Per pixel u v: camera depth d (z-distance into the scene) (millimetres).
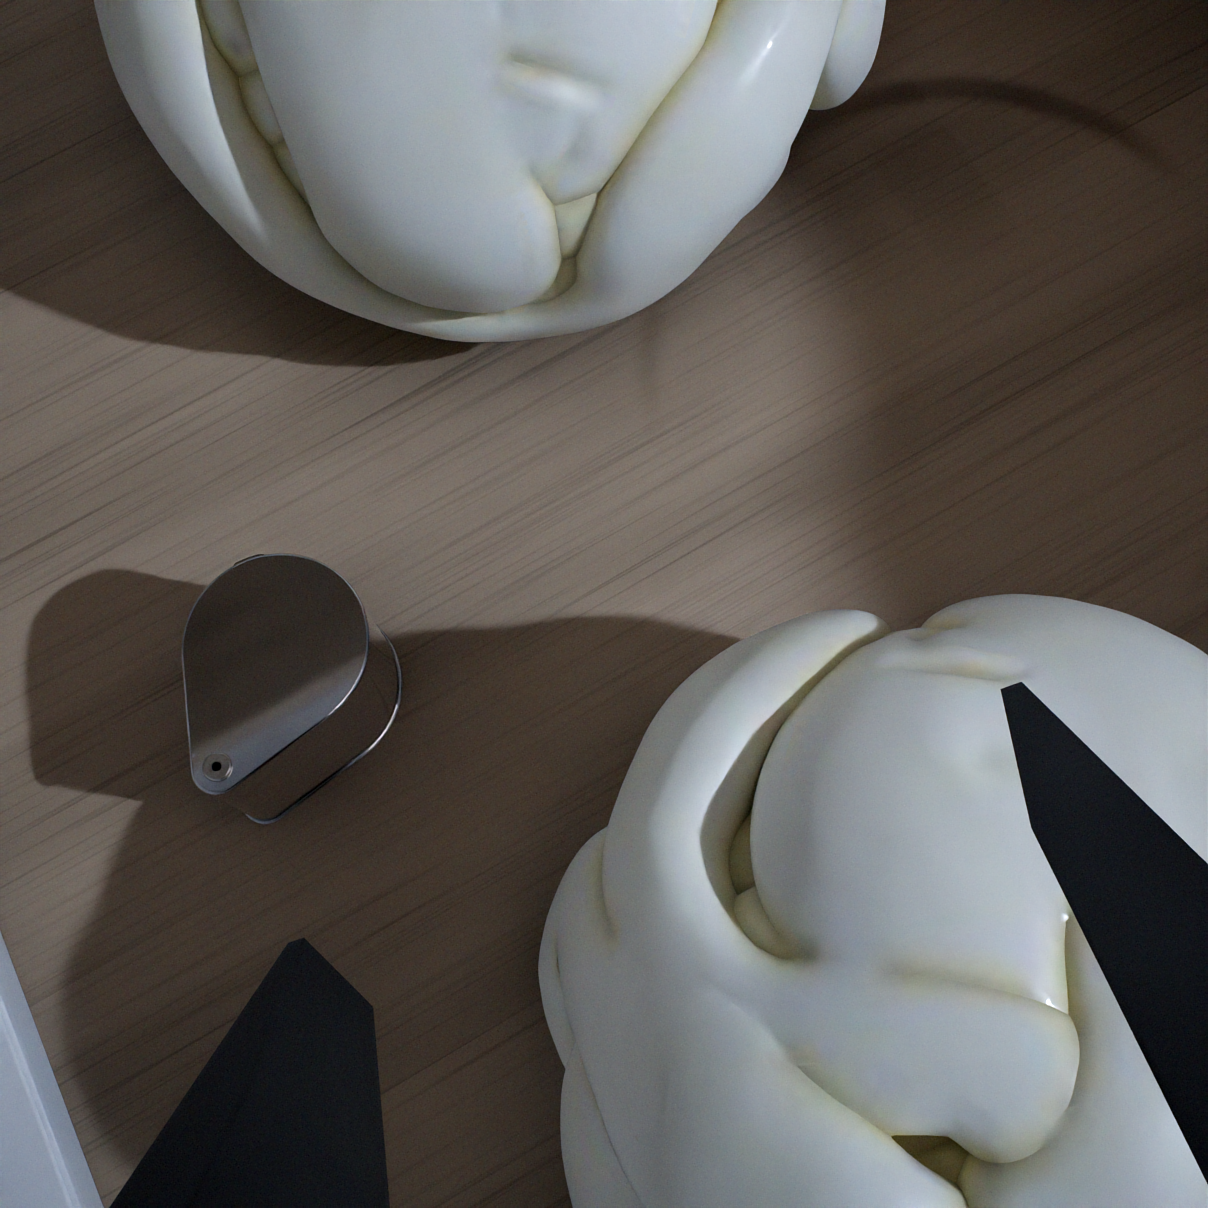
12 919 251
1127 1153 153
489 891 249
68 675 261
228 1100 114
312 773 246
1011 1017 158
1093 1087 155
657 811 184
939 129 282
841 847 169
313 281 241
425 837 252
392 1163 239
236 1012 246
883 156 281
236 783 226
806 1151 157
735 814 185
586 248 227
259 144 228
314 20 206
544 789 253
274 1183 114
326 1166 120
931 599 259
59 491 270
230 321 277
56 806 255
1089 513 262
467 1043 243
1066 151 280
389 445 270
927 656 186
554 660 259
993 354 270
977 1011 158
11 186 286
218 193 230
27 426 273
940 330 272
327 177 218
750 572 262
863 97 284
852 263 276
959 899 163
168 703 259
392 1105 241
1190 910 86
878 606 259
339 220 223
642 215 219
